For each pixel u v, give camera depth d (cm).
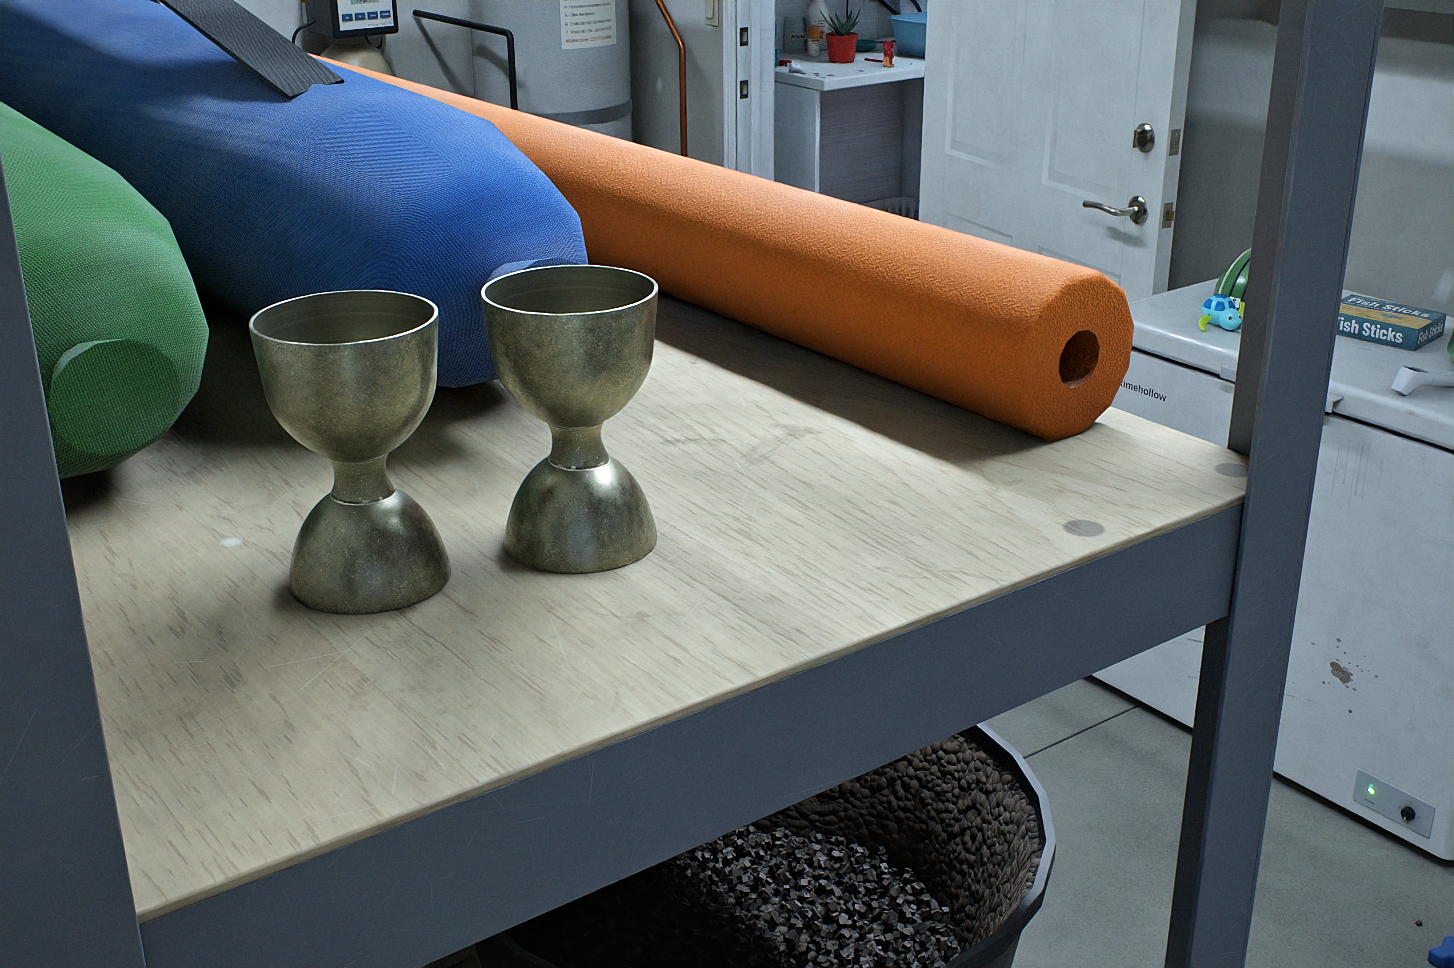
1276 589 58.1
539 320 47.3
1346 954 280.8
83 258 51.5
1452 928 286.9
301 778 40.3
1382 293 348.4
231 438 61.3
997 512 54.6
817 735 46.7
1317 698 313.9
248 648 46.4
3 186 28.9
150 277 52.9
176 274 54.0
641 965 72.4
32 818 33.0
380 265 58.4
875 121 660.9
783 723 45.7
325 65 71.5
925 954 72.6
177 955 36.4
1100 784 328.8
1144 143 359.7
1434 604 288.5
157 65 75.7
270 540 53.0
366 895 39.0
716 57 517.6
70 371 48.7
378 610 48.3
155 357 50.1
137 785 40.1
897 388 65.8
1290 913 291.1
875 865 79.1
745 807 45.9
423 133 61.7
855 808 80.9
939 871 77.1
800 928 74.5
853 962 73.4
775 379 66.9
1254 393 58.3
